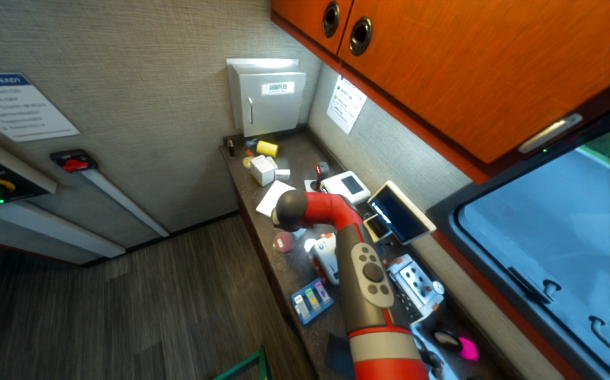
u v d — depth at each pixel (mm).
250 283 1431
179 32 597
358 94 795
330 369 553
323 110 1039
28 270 1233
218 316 1274
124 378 1034
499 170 273
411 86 323
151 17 543
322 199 425
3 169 603
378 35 345
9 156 617
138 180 950
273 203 841
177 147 912
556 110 204
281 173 907
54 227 883
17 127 583
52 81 547
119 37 544
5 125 567
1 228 805
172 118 794
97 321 1149
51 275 1240
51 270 1255
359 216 397
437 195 644
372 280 268
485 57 237
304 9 490
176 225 1422
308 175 1017
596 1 168
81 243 1044
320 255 706
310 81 989
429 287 663
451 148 317
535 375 560
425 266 757
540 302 519
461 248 623
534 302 525
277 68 795
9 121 565
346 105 874
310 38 532
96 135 707
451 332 603
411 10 289
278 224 516
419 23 285
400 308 249
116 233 1173
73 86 576
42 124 606
